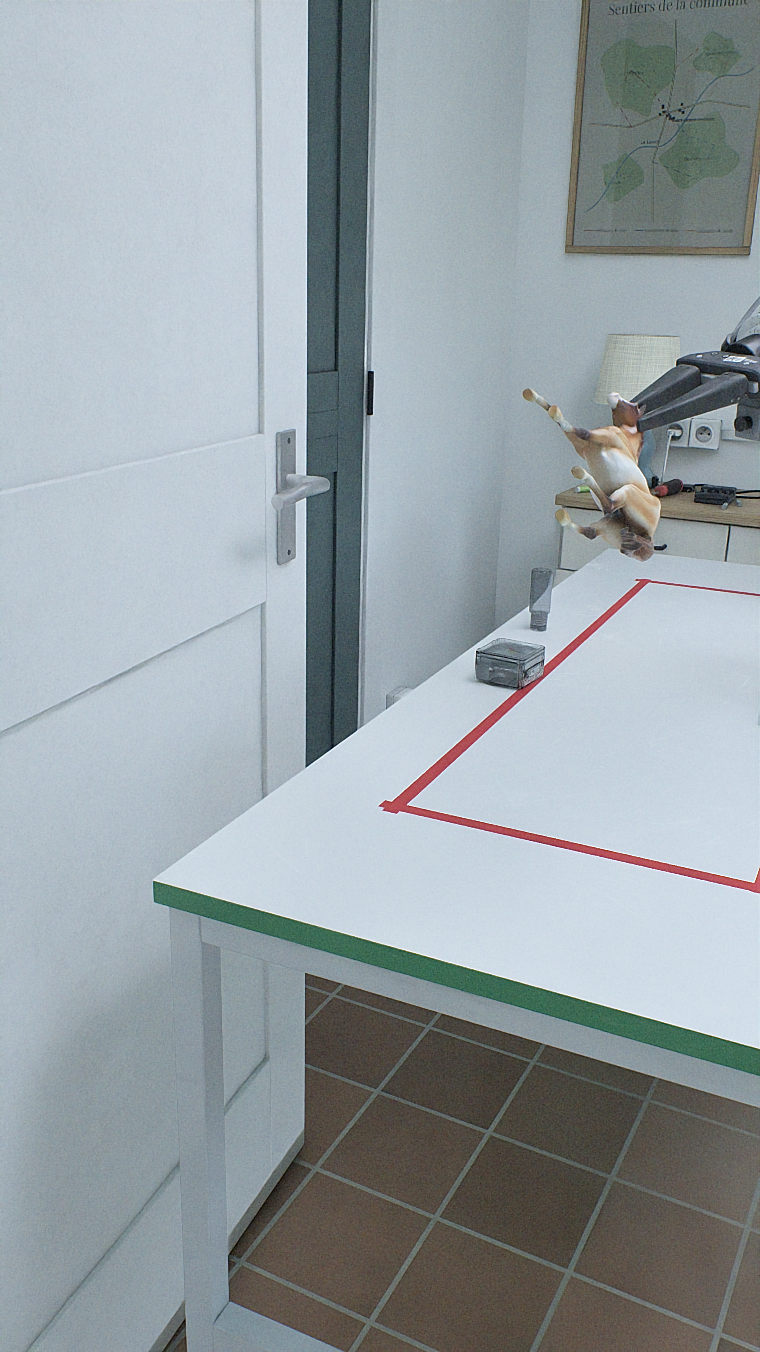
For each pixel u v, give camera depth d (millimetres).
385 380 2465
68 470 1020
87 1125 1205
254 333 1290
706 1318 1501
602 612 1980
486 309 2907
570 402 3054
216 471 1241
